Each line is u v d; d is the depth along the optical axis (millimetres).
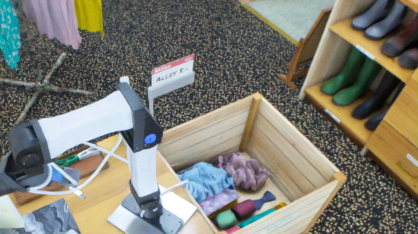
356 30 1900
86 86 2643
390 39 1755
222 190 1471
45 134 657
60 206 1146
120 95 691
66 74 2734
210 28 2911
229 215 1436
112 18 3089
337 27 1922
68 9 1824
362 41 1847
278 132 1386
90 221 1112
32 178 724
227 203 1437
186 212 1091
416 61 1673
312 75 2261
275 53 2693
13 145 661
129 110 675
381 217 1929
